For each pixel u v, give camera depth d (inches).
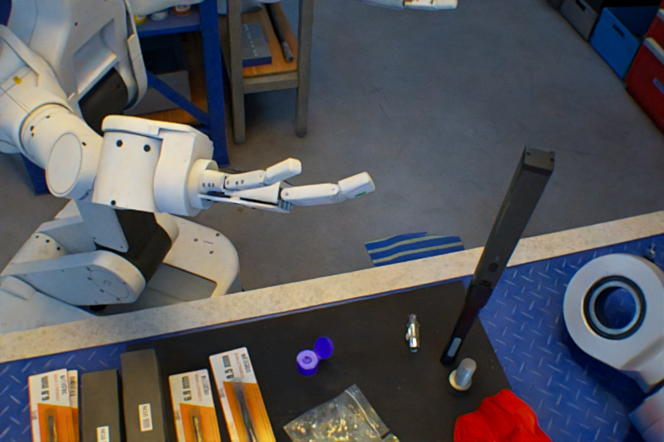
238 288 63.83
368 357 33.61
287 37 92.63
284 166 20.25
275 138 95.40
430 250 83.10
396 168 93.11
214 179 22.60
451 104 103.77
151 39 95.42
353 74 107.02
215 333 33.86
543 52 116.27
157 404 29.49
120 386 30.82
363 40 113.87
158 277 64.28
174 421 30.48
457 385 32.02
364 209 87.49
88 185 26.59
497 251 25.33
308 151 94.08
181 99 81.22
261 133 95.90
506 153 97.07
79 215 59.75
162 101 86.58
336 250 82.57
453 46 114.90
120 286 50.76
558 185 93.41
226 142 87.82
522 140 99.36
